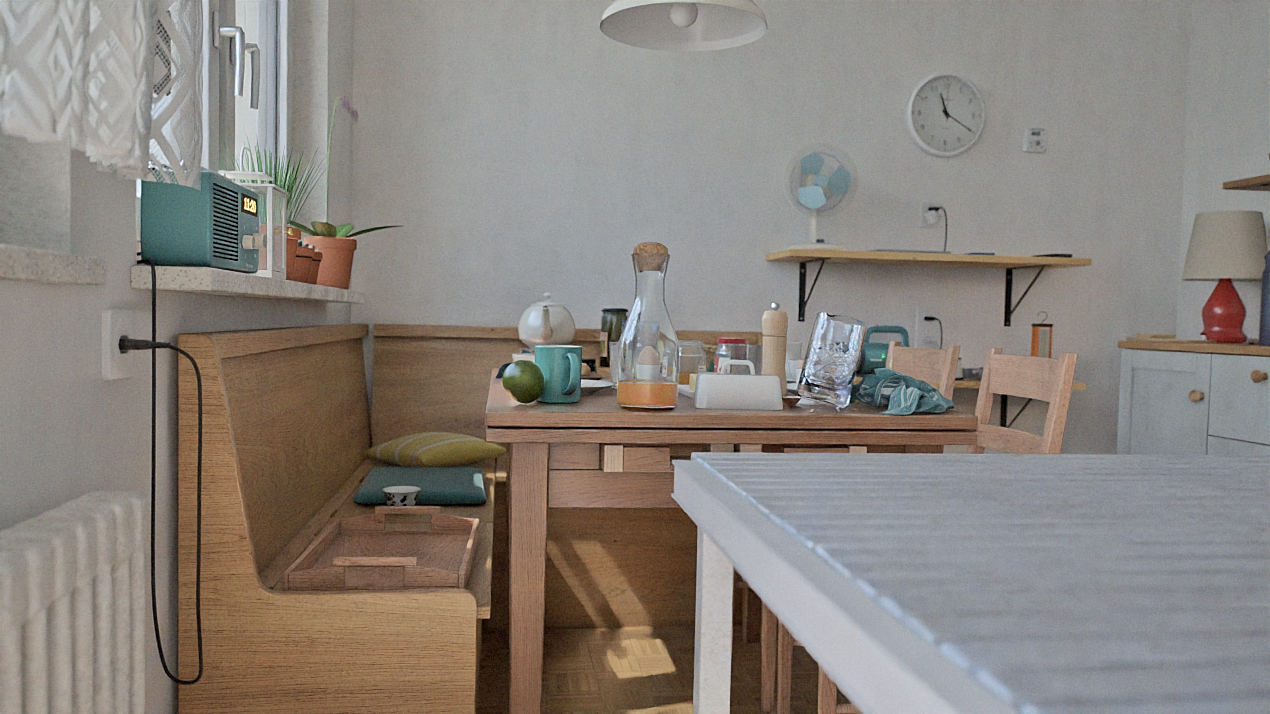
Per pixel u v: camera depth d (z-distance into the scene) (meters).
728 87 3.241
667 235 3.237
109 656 0.956
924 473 1.102
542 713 2.217
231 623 1.431
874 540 0.755
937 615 0.572
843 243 3.321
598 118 3.187
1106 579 0.653
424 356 3.108
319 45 2.629
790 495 0.951
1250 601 0.608
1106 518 0.863
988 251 3.393
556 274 3.194
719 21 2.223
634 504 1.597
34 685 0.811
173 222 1.310
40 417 1.018
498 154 3.150
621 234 3.216
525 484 1.552
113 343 1.182
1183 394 2.854
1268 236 3.090
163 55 1.143
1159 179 3.467
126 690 1.002
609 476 1.589
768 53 3.253
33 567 0.799
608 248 3.213
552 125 3.168
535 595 1.565
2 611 0.753
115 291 1.210
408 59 3.097
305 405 2.152
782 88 3.266
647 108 3.208
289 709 1.449
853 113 3.303
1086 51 3.406
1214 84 3.336
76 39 0.886
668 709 2.256
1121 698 0.451
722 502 0.914
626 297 3.229
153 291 1.245
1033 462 1.209
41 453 1.021
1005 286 3.406
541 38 3.150
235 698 1.437
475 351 3.131
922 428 1.597
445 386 3.112
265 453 1.768
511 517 1.552
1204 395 2.758
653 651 2.647
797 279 3.305
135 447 1.285
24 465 0.985
